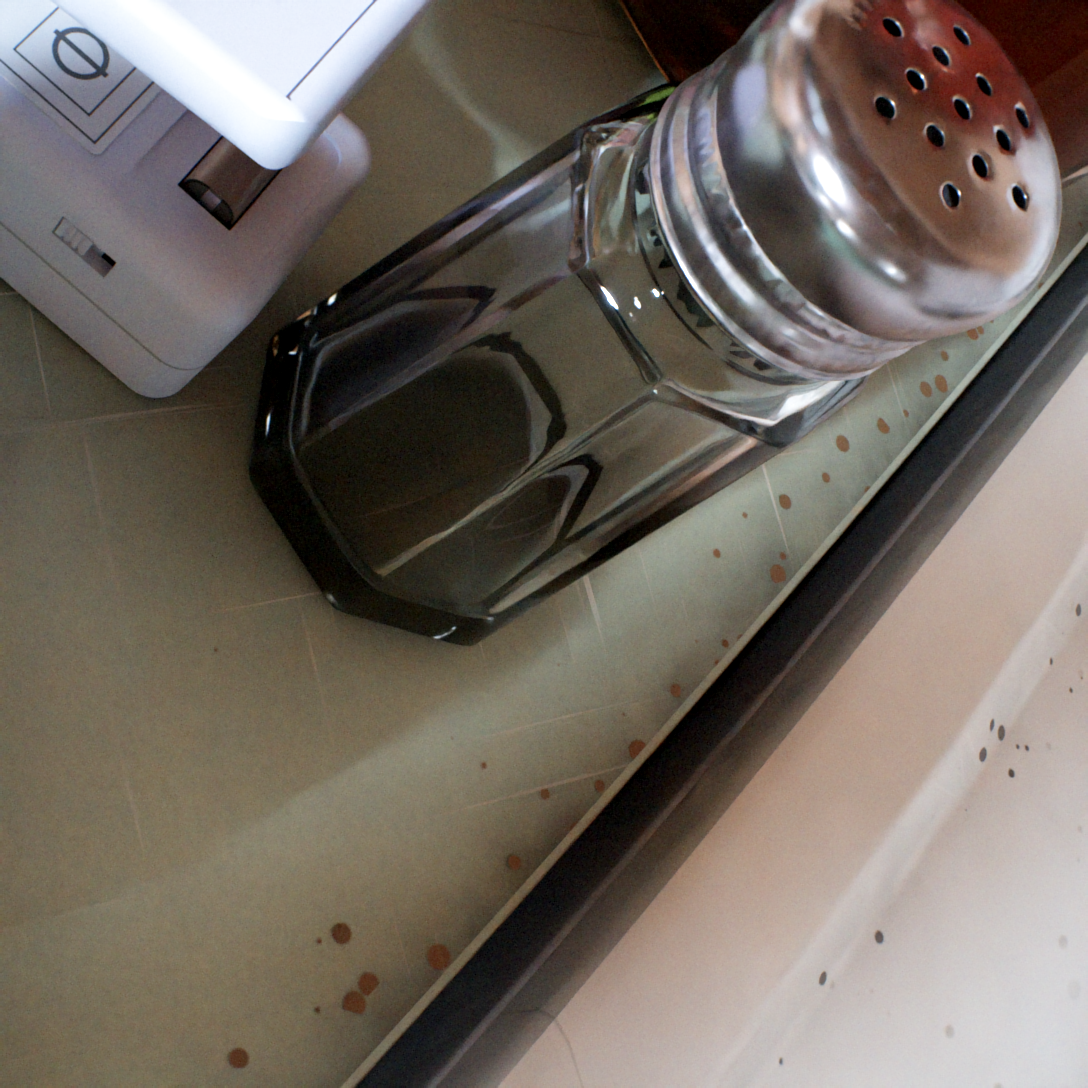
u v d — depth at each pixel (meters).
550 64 0.254
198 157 0.186
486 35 0.248
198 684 0.197
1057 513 0.269
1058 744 0.263
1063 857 0.257
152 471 0.201
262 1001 0.190
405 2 0.168
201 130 0.188
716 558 0.245
